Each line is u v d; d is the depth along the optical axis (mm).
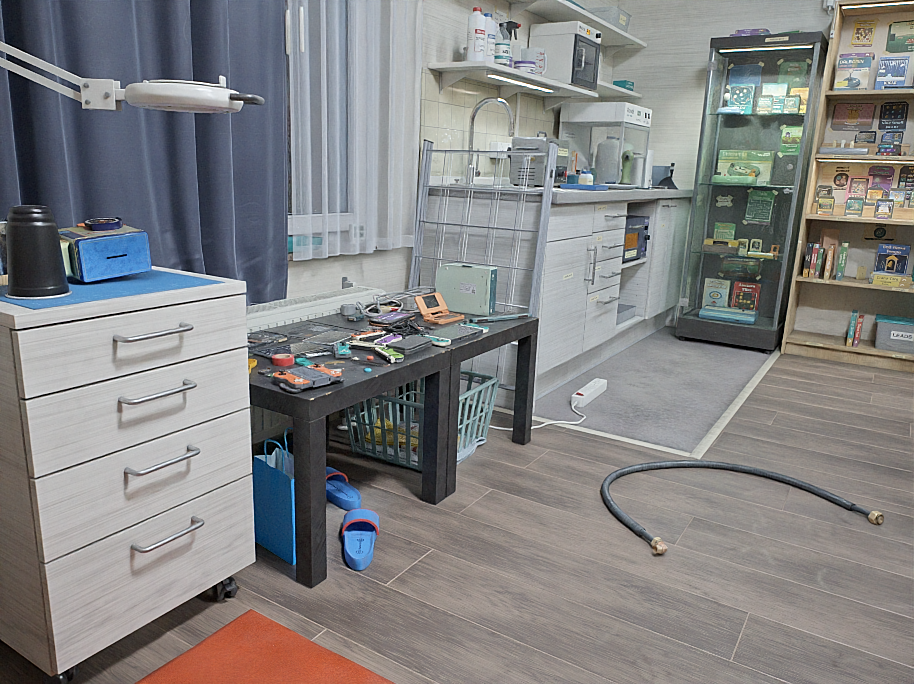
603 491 2070
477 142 3174
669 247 4048
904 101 3605
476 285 2360
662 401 2984
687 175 4277
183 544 1355
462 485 2122
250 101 1153
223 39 1806
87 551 1184
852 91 3481
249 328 2024
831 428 2736
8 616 1235
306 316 2215
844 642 1465
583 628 1478
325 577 1612
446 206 2786
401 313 2277
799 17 3811
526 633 1455
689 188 4285
